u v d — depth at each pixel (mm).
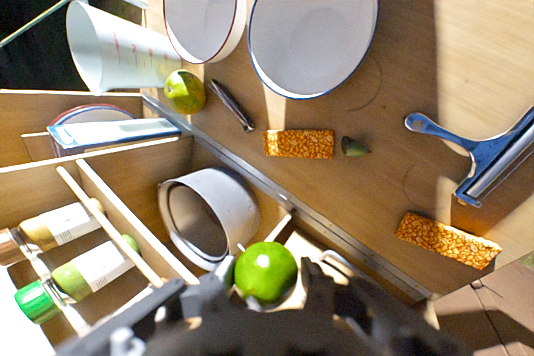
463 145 196
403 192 253
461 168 212
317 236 349
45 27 2084
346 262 290
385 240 289
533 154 177
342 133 266
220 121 362
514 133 170
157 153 350
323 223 332
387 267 302
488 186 204
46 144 303
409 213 251
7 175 184
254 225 380
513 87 168
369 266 318
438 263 261
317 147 276
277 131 297
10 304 166
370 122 243
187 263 547
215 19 289
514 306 362
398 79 212
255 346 57
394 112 226
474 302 375
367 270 323
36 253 206
